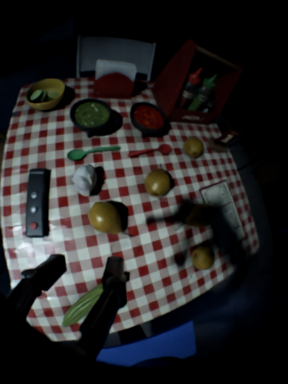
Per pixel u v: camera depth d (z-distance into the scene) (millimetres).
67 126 357
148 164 401
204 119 514
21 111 320
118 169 368
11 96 1006
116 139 394
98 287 246
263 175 1668
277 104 1260
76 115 323
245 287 1197
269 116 1417
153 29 2820
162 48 2321
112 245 306
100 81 370
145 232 339
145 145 419
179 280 325
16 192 263
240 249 418
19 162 284
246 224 461
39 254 244
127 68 355
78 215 302
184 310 946
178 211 386
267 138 1442
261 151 1643
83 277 262
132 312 264
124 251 309
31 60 1227
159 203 375
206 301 1026
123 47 557
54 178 307
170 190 398
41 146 316
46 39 1038
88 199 320
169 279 318
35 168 296
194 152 413
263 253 1435
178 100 418
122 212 337
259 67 1288
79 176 282
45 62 1285
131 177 373
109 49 541
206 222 342
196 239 377
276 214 1508
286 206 1365
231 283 1160
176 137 471
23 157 291
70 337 194
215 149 508
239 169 1598
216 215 423
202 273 350
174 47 2571
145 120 386
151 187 328
